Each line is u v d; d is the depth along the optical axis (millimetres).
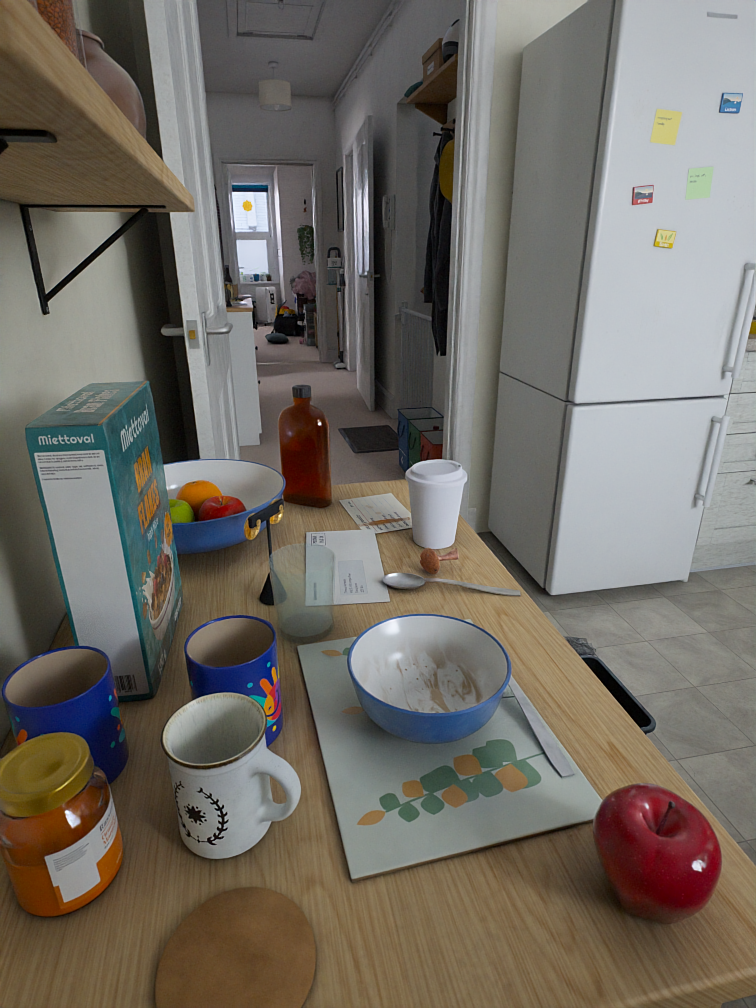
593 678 643
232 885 436
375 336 4994
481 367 2412
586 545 2067
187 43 1452
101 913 418
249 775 434
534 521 2197
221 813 433
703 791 1402
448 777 517
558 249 1872
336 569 863
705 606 2129
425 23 3123
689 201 1687
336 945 397
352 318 6202
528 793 502
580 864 448
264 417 4621
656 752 548
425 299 3160
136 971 384
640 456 1974
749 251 1779
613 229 1674
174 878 441
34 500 709
